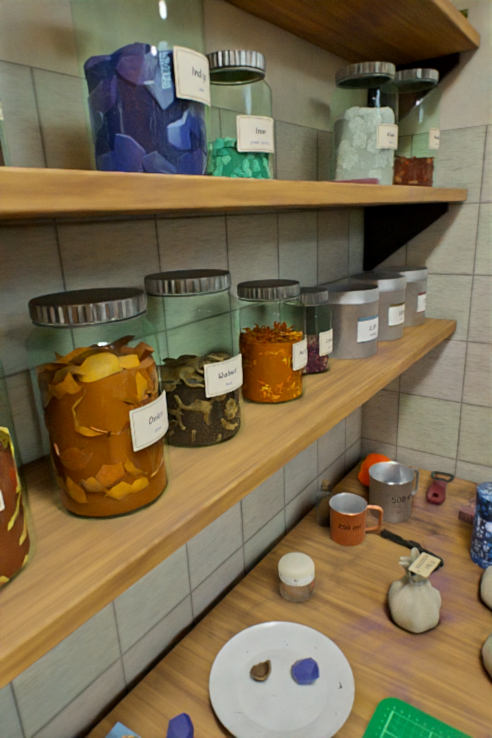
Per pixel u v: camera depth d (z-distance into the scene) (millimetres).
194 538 819
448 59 992
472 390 1157
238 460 530
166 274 555
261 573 927
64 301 398
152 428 432
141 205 342
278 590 883
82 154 553
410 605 764
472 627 786
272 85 818
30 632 320
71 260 561
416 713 654
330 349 797
